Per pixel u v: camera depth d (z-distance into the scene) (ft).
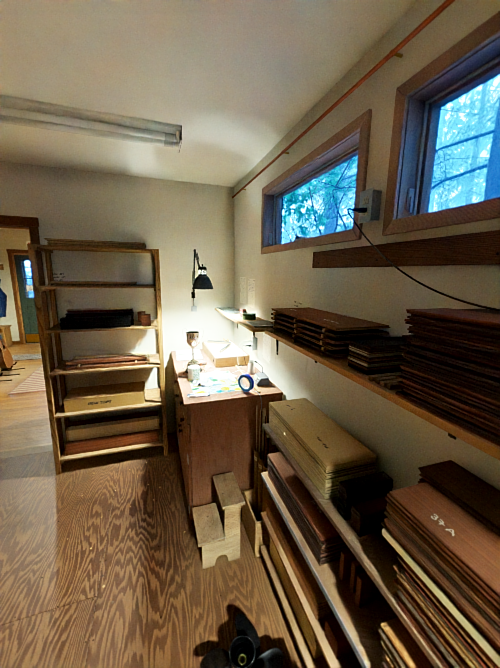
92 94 4.727
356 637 3.067
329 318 3.890
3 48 3.799
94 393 8.584
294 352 6.066
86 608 5.052
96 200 8.527
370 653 2.943
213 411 6.229
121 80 4.368
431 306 3.045
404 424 3.453
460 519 2.204
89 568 5.719
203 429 6.233
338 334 3.232
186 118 5.401
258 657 4.163
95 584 5.432
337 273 4.542
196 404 6.029
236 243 9.704
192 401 6.075
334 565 3.805
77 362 8.186
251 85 4.429
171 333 9.878
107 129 5.399
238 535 5.834
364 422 4.117
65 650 4.505
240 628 4.488
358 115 3.942
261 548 5.797
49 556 5.951
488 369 1.682
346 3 3.086
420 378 2.138
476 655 1.868
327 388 4.962
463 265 2.718
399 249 3.315
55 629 4.762
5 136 6.290
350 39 3.550
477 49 2.513
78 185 8.330
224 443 6.449
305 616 4.367
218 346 9.440
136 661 4.384
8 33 3.559
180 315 9.862
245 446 6.627
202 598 5.217
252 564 5.827
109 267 8.944
